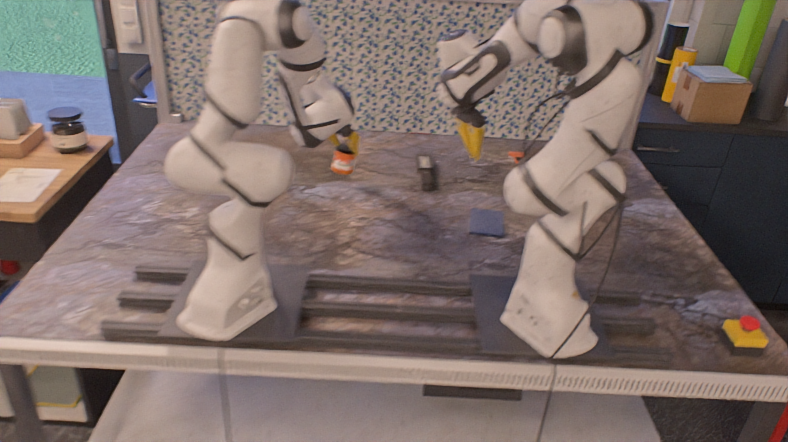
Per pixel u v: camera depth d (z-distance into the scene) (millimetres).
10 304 1482
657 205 2098
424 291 1596
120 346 1386
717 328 1551
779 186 2734
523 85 2419
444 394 2198
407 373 1388
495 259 1762
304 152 2307
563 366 1408
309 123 1667
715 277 1745
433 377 1397
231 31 1259
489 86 1482
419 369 1382
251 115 1294
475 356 1416
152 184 2031
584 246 1848
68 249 1690
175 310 1439
